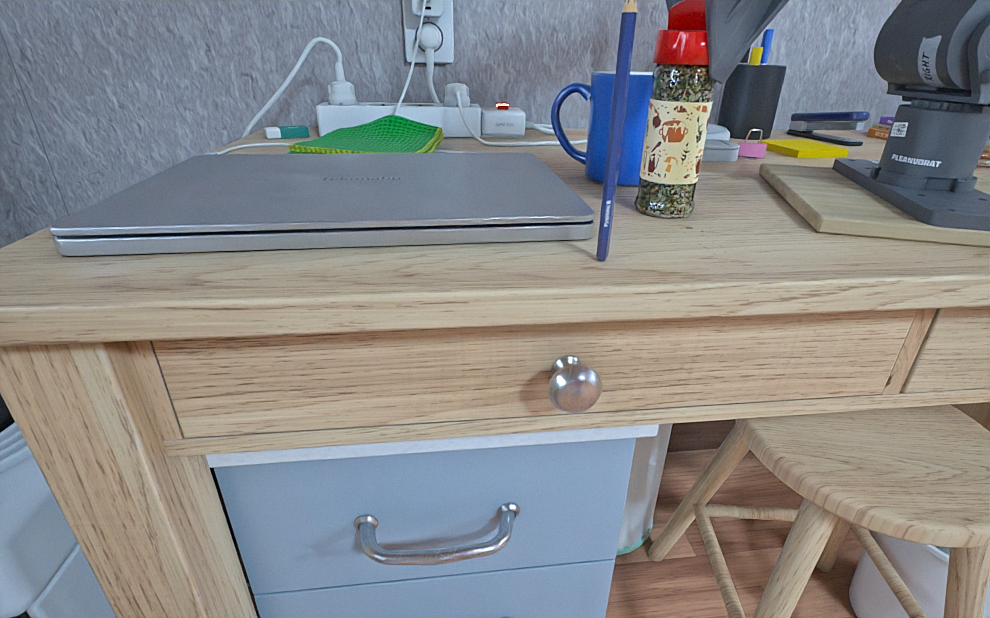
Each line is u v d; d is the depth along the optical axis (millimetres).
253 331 254
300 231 303
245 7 708
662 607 854
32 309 236
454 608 517
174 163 785
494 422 350
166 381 302
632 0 241
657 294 274
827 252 325
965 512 489
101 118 746
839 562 937
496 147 642
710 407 369
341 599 489
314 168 427
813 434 589
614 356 335
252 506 424
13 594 421
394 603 501
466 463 432
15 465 464
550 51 781
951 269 303
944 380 383
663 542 897
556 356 329
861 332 352
